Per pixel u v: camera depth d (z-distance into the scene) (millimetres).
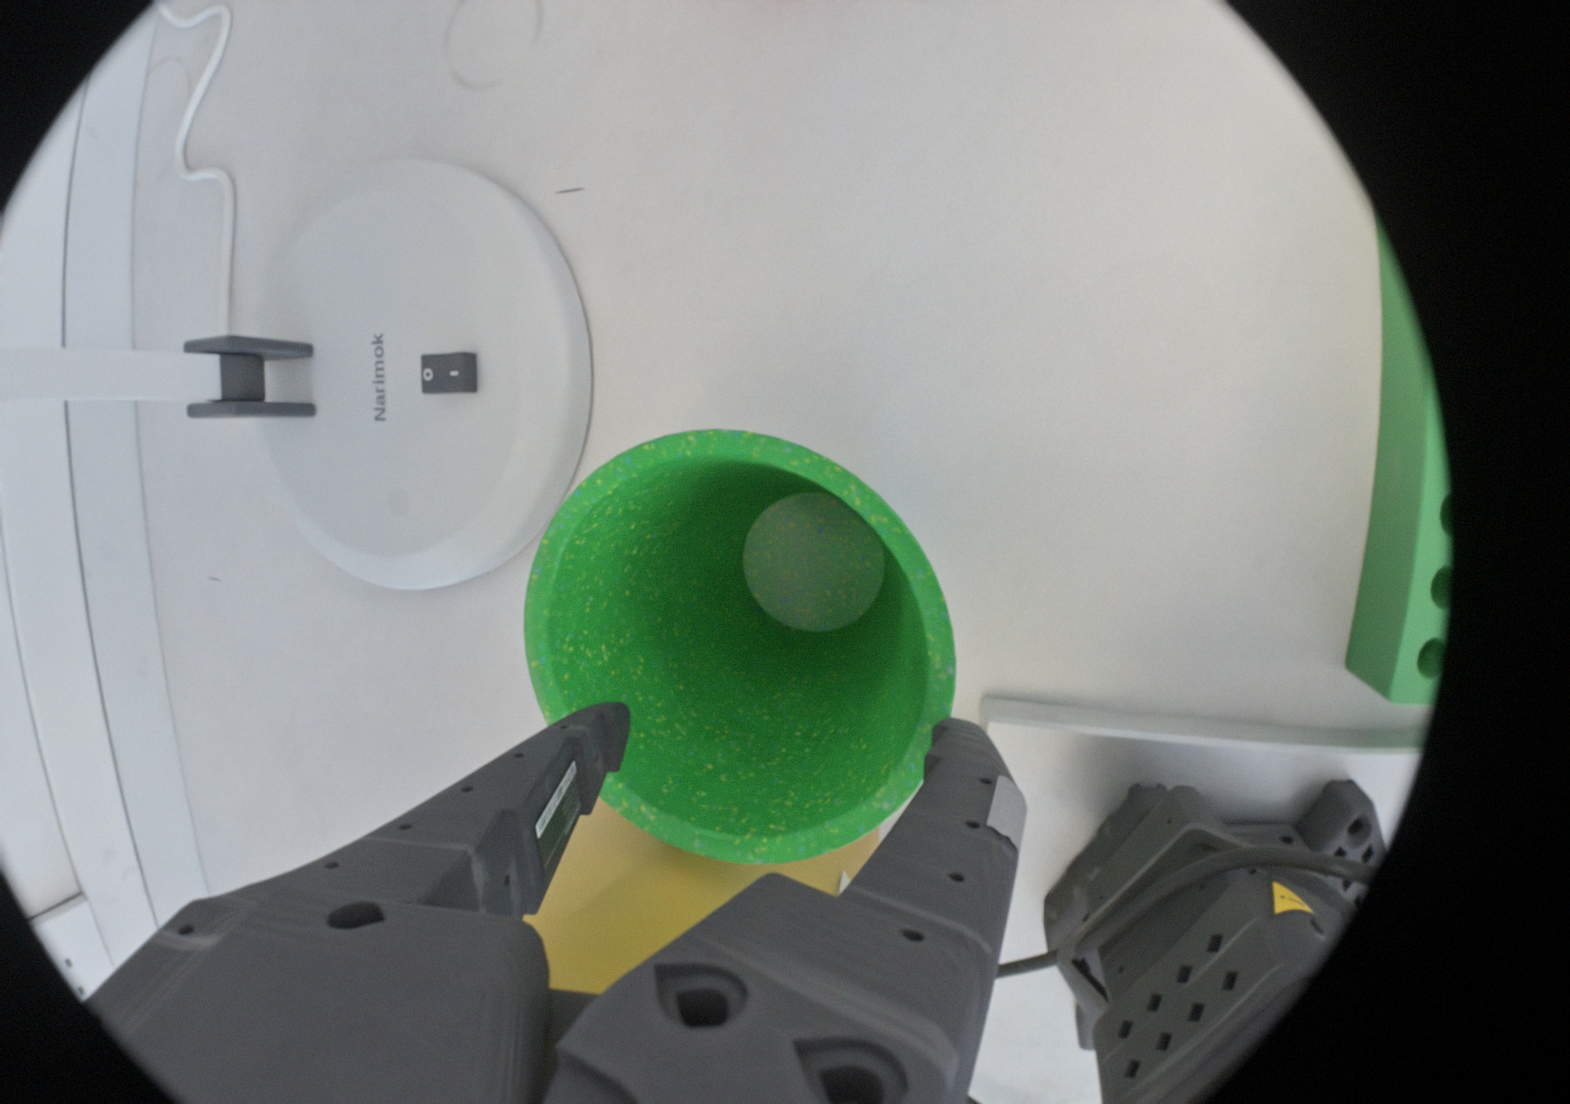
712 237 214
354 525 260
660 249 221
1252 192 157
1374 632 151
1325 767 156
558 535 131
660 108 214
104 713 341
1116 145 168
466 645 279
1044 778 186
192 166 303
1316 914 91
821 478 111
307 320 253
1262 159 154
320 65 263
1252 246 160
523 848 82
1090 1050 175
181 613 356
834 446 211
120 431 338
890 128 190
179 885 381
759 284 211
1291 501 166
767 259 209
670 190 217
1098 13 163
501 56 231
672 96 211
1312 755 157
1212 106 157
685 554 184
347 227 239
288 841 352
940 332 194
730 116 206
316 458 262
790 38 195
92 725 331
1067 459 187
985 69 177
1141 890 127
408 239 230
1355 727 166
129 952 343
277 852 358
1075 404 184
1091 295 178
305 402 260
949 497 201
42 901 293
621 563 156
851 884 63
